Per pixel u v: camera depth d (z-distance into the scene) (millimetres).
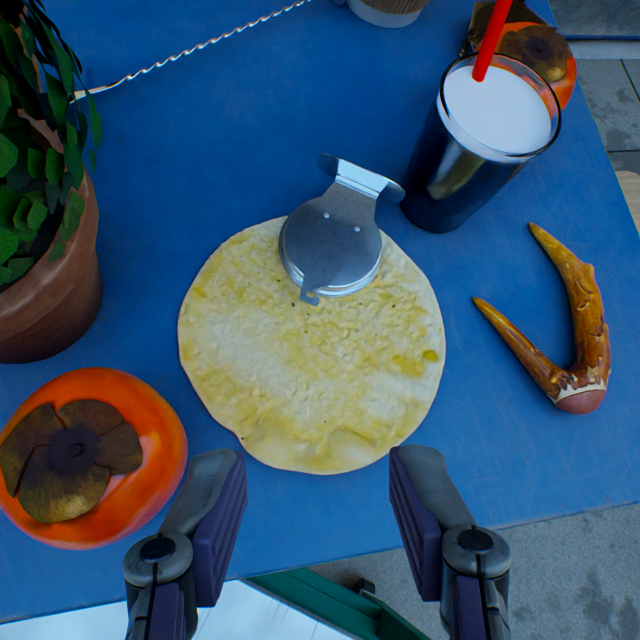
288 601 386
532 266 357
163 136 340
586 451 315
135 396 209
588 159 402
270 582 720
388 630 684
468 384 316
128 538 254
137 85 351
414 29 419
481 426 308
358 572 945
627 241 380
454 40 423
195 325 296
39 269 189
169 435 211
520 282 350
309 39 394
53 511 185
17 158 138
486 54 269
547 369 310
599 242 375
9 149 125
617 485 310
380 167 363
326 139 363
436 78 404
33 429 193
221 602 368
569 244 369
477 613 72
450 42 421
